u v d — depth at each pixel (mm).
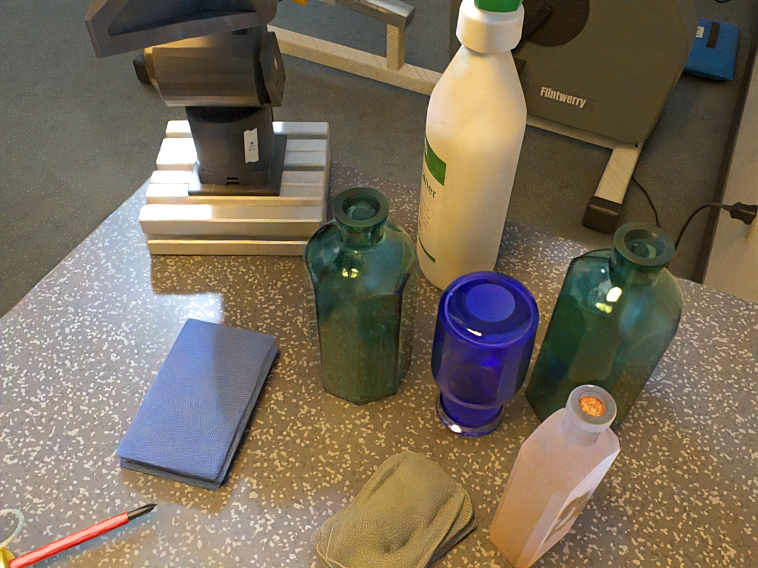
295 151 556
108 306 501
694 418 448
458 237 462
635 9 1550
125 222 557
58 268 525
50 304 502
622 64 1654
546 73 1761
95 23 168
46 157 1915
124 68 2200
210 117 478
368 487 395
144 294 509
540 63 1749
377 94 2125
